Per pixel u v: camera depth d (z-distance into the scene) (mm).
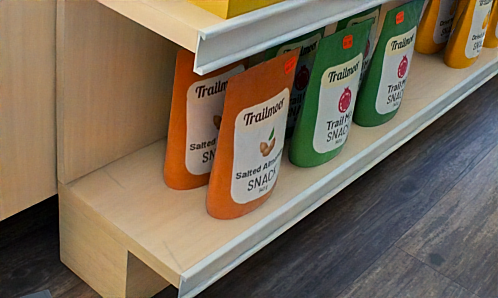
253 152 641
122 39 642
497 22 1140
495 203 981
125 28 637
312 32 769
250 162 645
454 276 833
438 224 917
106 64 641
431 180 1005
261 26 531
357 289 789
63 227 715
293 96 781
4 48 552
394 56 825
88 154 684
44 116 628
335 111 745
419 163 1039
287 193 726
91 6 589
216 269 650
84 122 656
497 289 823
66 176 673
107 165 717
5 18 538
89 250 696
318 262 818
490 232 920
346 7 628
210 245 640
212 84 655
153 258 619
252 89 612
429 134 1119
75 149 665
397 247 864
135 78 685
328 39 689
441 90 995
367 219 903
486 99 1265
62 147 651
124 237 638
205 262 619
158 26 498
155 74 707
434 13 1053
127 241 637
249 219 681
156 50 690
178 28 485
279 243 836
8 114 591
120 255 658
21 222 792
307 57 773
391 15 787
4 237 766
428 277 824
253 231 666
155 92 722
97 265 697
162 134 770
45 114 628
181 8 501
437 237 893
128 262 657
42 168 660
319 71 701
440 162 1051
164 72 718
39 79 601
